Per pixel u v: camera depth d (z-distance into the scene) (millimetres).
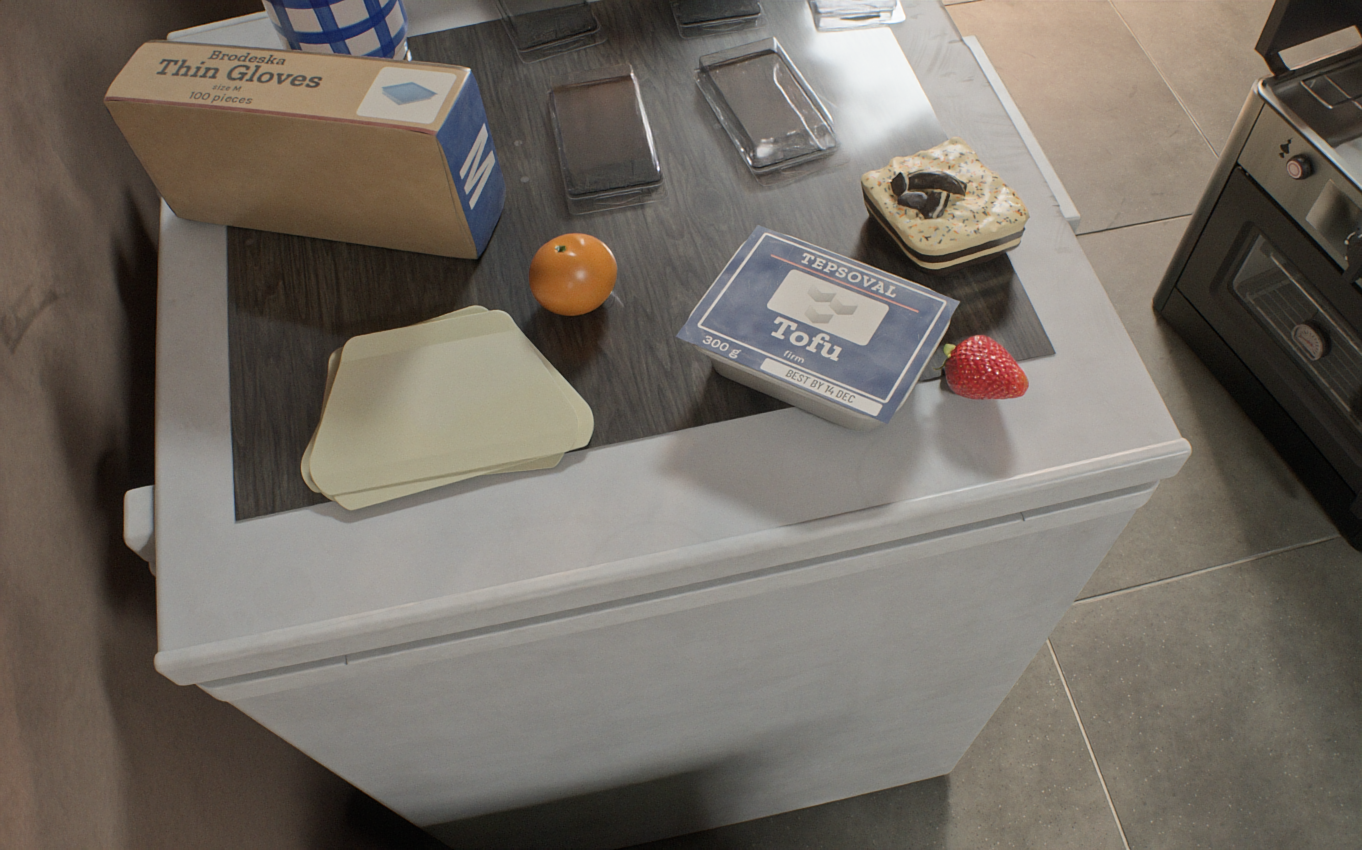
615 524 629
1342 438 1435
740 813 1299
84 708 638
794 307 641
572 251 662
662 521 629
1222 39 2013
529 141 778
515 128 785
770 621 726
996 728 1406
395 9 786
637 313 699
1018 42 2025
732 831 1361
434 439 649
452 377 665
